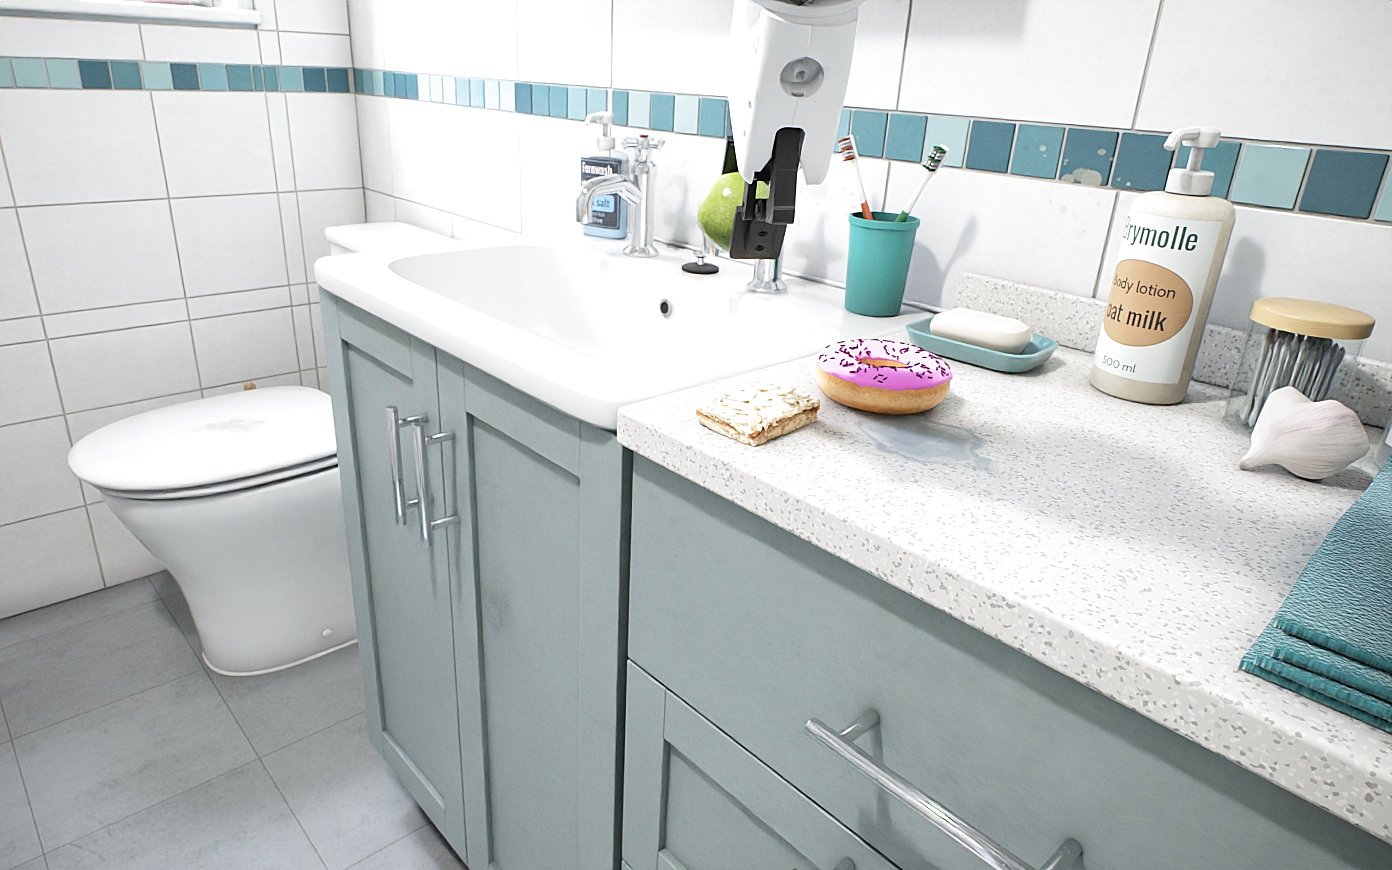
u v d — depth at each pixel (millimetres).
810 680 585
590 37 1295
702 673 674
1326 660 373
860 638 543
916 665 515
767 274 1004
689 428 623
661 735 737
